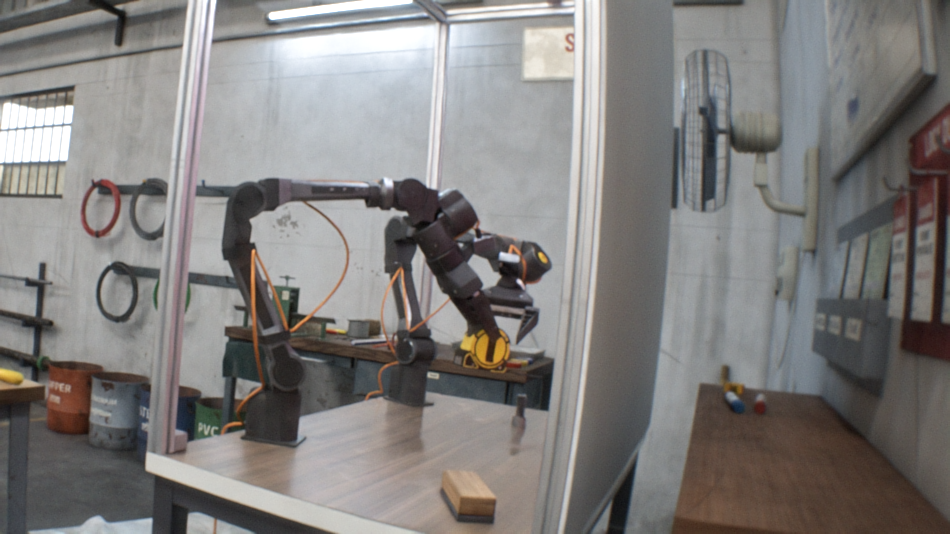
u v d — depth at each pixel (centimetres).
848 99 105.9
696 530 51.2
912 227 68.0
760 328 250.2
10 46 534.5
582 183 72.4
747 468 67.1
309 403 365.6
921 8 59.2
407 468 107.4
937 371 55.6
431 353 163.3
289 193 117.9
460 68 330.1
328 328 334.5
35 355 486.4
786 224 222.0
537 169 307.3
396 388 164.9
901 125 74.4
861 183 100.1
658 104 118.1
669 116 138.4
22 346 500.4
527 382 270.4
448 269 120.0
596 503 88.6
